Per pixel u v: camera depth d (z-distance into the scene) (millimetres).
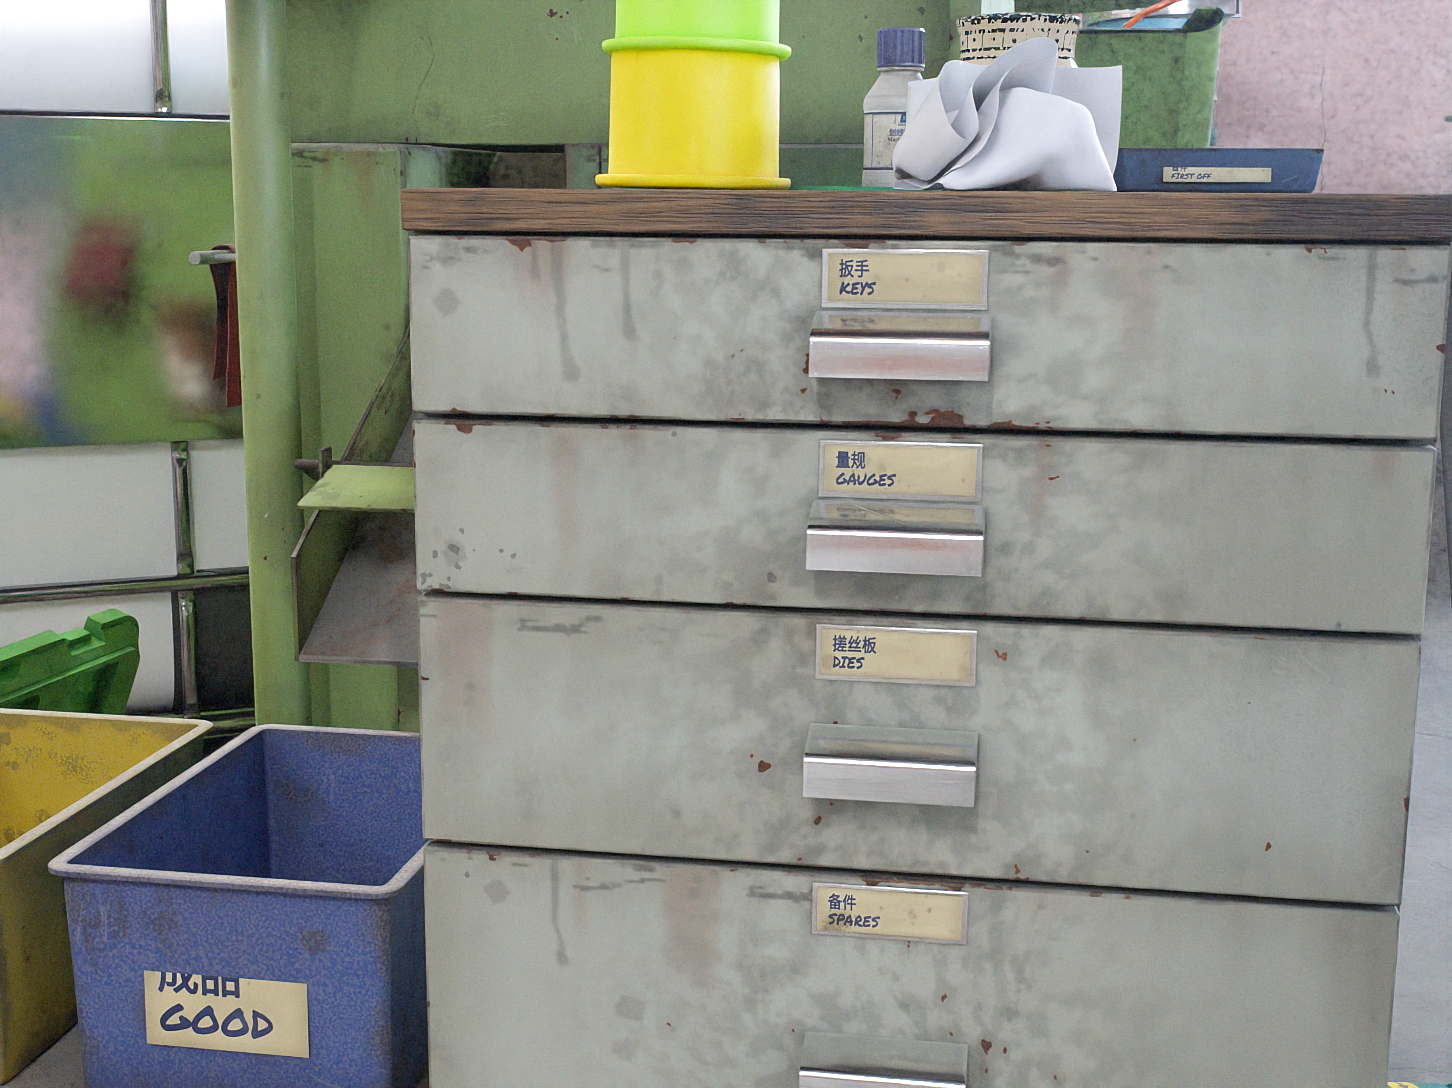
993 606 852
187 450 2541
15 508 2475
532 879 916
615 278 854
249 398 1528
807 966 900
